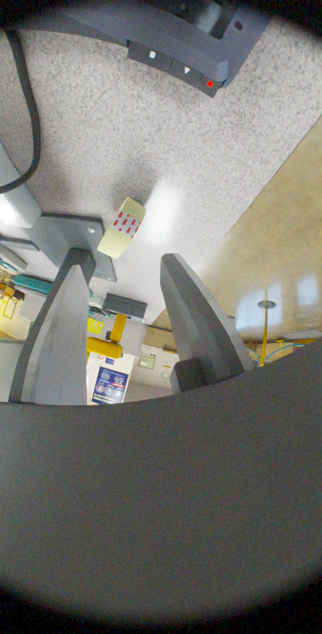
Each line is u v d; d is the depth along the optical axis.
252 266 1.328
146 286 0.316
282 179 0.494
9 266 0.288
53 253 0.236
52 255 0.245
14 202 0.095
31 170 0.070
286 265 1.097
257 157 0.053
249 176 0.066
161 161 0.075
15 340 0.171
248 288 1.757
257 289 1.698
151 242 0.172
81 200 0.121
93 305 0.549
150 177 0.090
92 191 0.110
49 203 0.126
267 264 1.206
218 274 1.695
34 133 0.050
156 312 0.525
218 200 0.094
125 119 0.050
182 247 0.166
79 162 0.080
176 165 0.076
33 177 0.091
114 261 0.241
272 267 1.212
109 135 0.060
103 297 0.511
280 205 0.639
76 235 0.172
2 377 0.134
